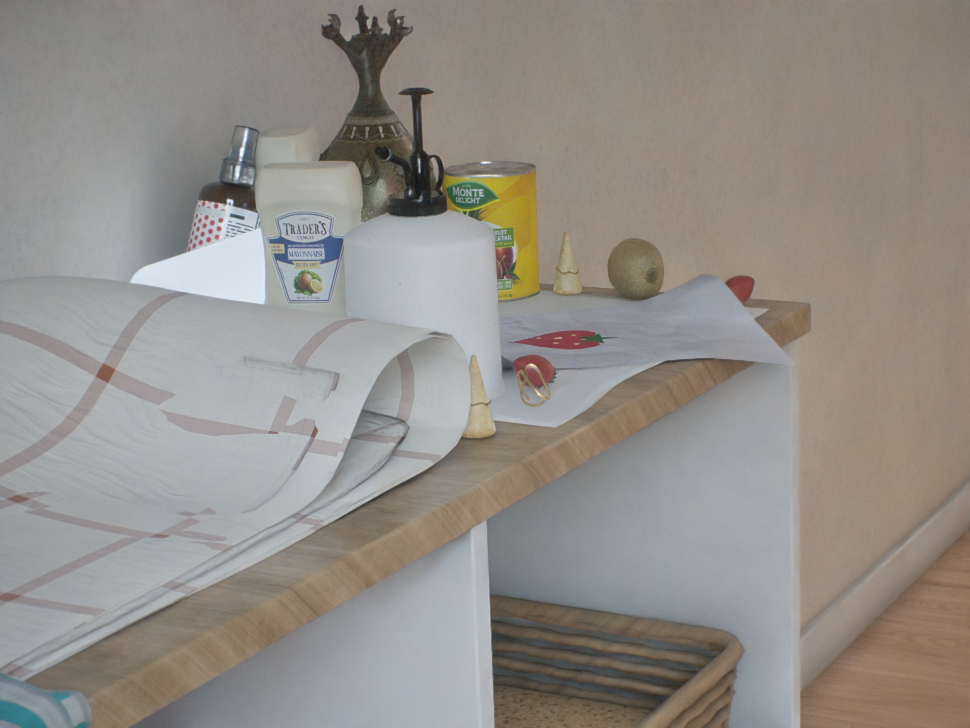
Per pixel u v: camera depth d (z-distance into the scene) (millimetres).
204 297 1286
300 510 1149
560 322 1598
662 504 1721
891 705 2841
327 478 1159
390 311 1349
